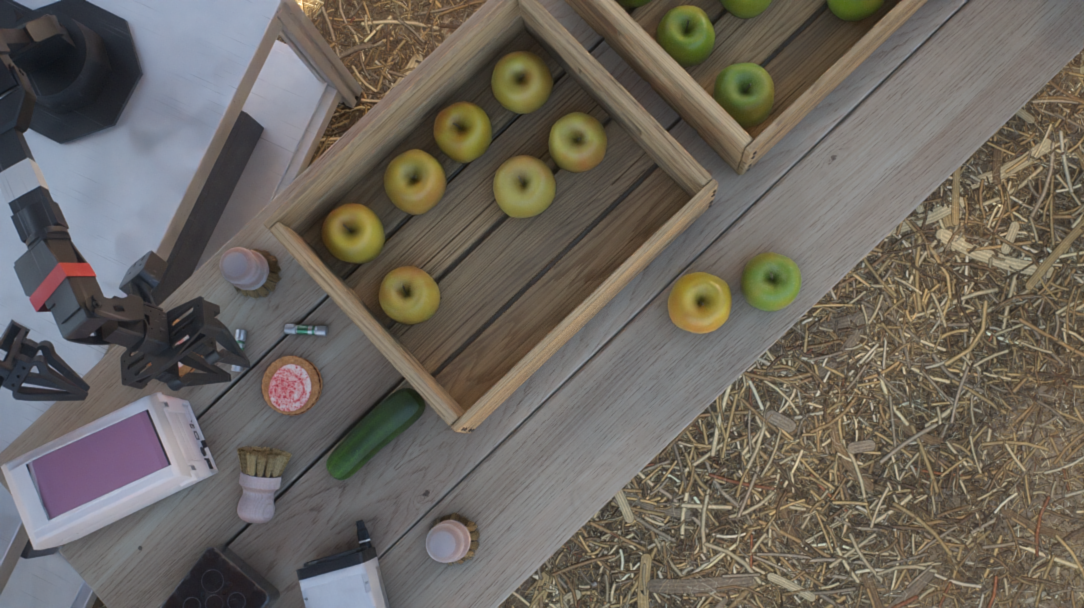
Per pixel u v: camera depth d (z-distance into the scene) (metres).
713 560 2.227
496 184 1.539
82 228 1.811
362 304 1.550
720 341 1.573
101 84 1.816
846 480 2.230
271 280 1.616
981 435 2.225
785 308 1.573
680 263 1.588
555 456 1.569
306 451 1.588
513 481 1.568
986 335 2.245
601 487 1.561
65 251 1.384
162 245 1.811
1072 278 2.248
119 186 1.815
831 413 2.245
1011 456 2.218
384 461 1.581
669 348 1.576
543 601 2.237
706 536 2.233
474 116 1.542
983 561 2.200
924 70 1.598
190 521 1.586
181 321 1.434
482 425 1.579
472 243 1.596
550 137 1.546
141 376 1.450
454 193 1.603
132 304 1.401
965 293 2.256
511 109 1.572
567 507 1.561
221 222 2.198
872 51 1.578
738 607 2.216
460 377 1.575
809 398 2.251
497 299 1.584
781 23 1.604
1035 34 1.595
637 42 1.495
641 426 1.567
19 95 1.417
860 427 2.239
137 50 1.838
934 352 2.247
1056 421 2.221
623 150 1.597
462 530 1.519
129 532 1.589
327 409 1.593
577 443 1.569
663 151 1.496
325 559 1.491
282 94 2.219
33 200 1.393
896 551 2.211
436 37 2.370
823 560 2.216
